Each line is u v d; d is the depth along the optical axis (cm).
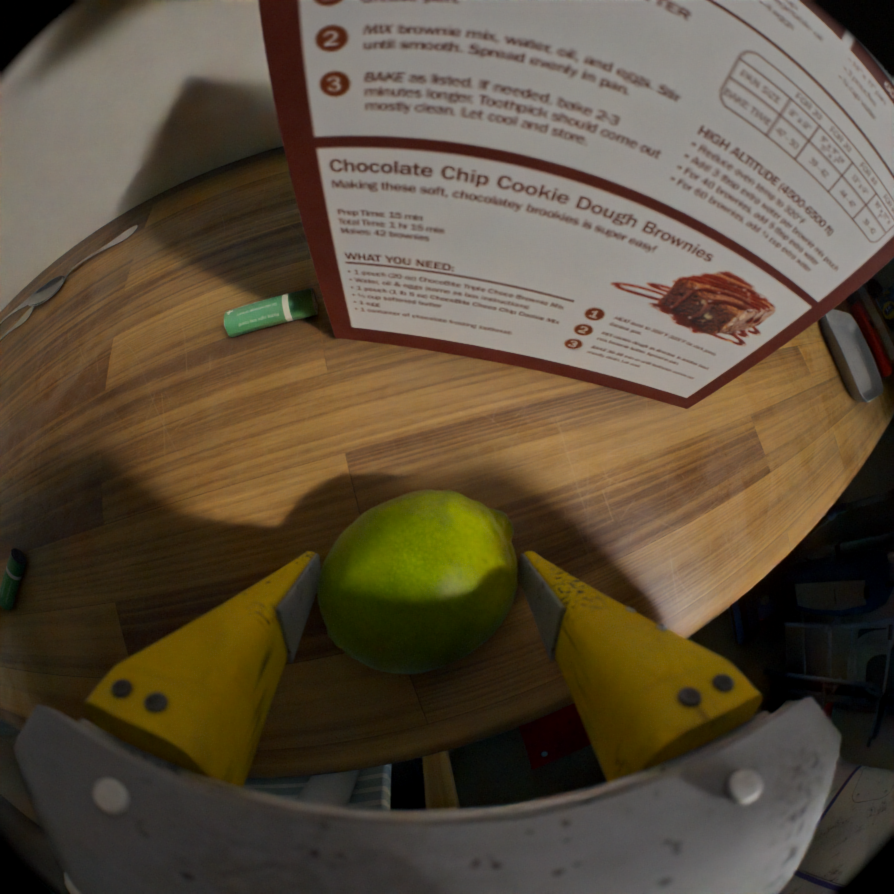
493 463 15.9
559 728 88.1
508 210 8.8
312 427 15.6
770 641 99.8
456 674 13.3
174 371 15.8
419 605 8.8
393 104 5.8
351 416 15.9
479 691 13.2
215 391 15.7
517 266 11.0
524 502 15.5
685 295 10.2
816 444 18.8
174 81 10.7
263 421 15.5
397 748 12.2
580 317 12.9
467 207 9.0
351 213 9.5
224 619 6.5
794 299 8.0
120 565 12.8
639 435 17.0
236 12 7.2
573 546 15.2
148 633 12.2
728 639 99.7
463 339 15.8
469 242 10.3
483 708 13.0
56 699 9.3
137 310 16.7
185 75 10.7
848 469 18.8
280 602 8.0
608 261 9.9
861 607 50.7
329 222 9.9
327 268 12.1
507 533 11.8
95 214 17.4
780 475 17.5
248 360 16.3
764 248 6.9
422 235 10.3
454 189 8.4
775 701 91.5
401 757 12.1
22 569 10.8
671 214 7.3
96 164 12.9
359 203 9.1
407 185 8.4
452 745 12.5
